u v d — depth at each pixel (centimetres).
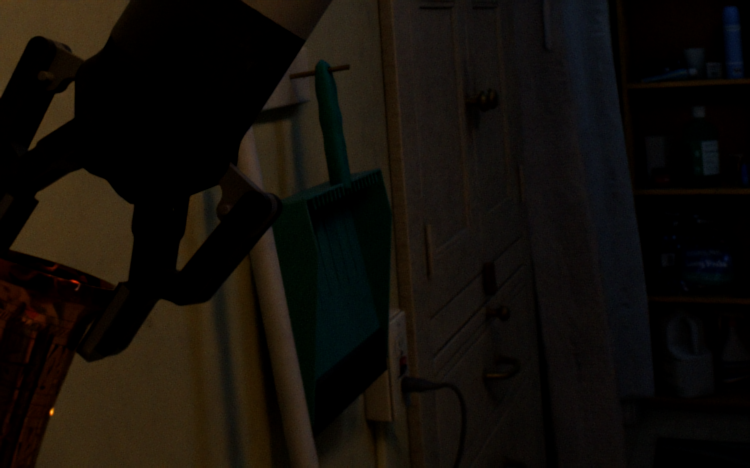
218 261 50.8
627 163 371.7
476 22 209.1
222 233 50.9
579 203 286.1
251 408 114.8
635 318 370.1
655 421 378.7
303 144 132.2
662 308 415.5
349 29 149.4
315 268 111.7
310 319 112.0
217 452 107.4
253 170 103.4
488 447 192.2
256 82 51.3
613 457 280.8
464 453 179.1
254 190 51.5
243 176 52.1
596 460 282.4
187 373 103.2
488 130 211.9
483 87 210.6
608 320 288.4
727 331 406.7
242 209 50.7
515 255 221.9
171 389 100.3
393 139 160.2
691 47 410.1
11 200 54.8
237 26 50.1
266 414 117.9
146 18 51.2
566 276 287.0
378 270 134.0
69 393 86.2
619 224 371.3
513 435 209.6
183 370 102.5
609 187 372.3
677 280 393.6
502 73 223.5
